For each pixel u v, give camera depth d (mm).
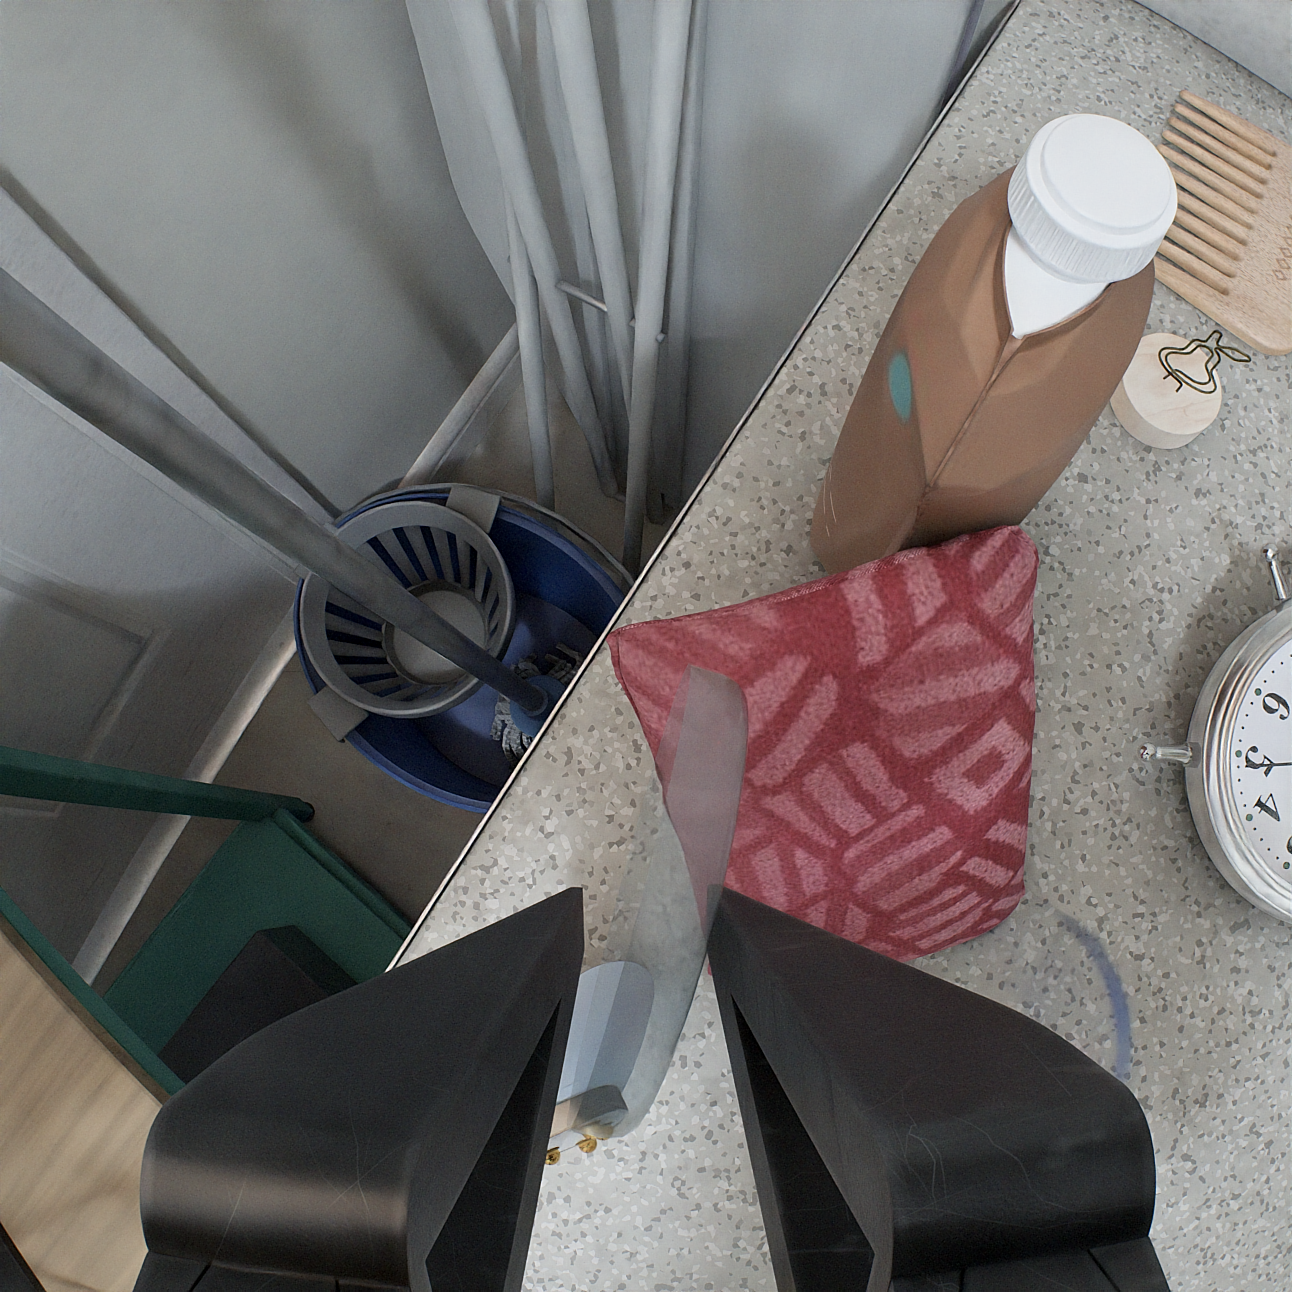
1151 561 363
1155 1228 315
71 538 842
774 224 698
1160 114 400
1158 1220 316
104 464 833
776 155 632
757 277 768
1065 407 193
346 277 892
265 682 1288
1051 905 341
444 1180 72
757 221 706
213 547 1063
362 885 1109
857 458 261
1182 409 357
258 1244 63
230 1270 63
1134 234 160
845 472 278
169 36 551
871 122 559
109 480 850
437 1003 94
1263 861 296
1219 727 308
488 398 1287
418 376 1123
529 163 640
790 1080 93
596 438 1109
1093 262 166
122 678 1049
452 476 1323
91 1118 438
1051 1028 333
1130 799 347
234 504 445
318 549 529
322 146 755
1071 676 356
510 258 784
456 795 1009
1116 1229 63
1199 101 395
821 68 542
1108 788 348
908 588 240
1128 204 158
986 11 492
